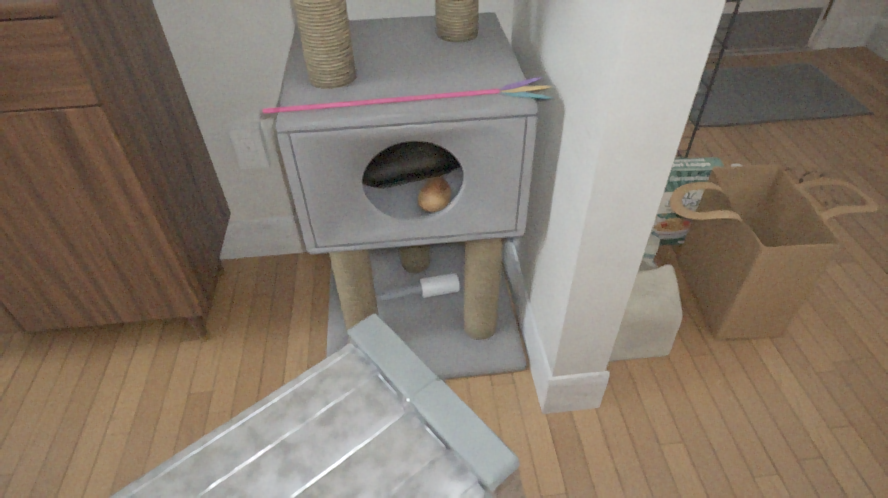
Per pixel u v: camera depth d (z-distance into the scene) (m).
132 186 1.045
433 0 1.252
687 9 0.682
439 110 0.927
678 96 0.766
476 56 1.070
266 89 1.353
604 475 1.210
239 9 1.219
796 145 2.109
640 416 1.310
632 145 0.815
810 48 2.699
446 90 0.975
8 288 1.184
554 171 1.062
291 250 1.711
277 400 0.501
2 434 1.297
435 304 1.519
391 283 1.577
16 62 0.866
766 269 1.276
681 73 0.742
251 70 1.316
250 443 0.471
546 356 1.261
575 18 0.868
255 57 1.295
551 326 1.191
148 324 1.526
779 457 1.234
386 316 1.491
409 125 0.933
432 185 1.143
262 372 1.410
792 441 1.260
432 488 0.441
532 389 1.365
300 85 0.995
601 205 0.890
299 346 1.467
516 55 1.294
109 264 1.170
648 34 0.698
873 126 2.198
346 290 1.250
